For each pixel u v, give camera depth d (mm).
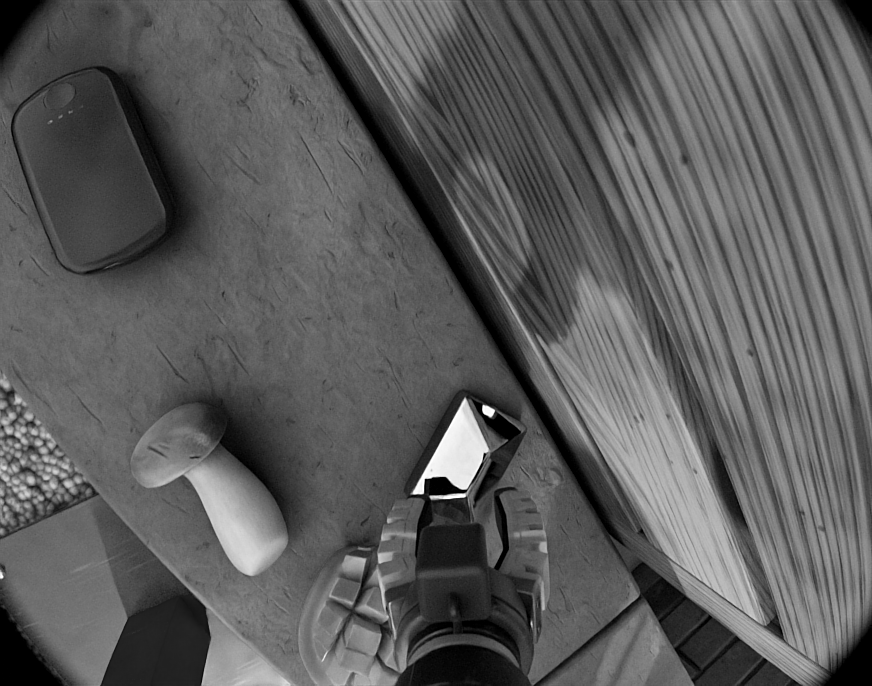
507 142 166
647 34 91
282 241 255
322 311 266
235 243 248
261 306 255
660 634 379
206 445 209
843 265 83
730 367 133
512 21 137
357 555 272
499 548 318
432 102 196
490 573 165
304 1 249
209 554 261
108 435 238
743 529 194
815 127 73
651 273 140
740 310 116
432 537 152
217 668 704
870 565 117
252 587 270
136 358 239
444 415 293
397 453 288
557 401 296
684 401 174
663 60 92
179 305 243
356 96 276
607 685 368
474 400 285
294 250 257
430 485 279
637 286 161
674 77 93
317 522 278
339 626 246
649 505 261
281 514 253
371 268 271
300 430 269
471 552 142
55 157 201
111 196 209
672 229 121
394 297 277
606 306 175
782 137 80
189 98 232
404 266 277
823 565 141
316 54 249
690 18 81
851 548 123
